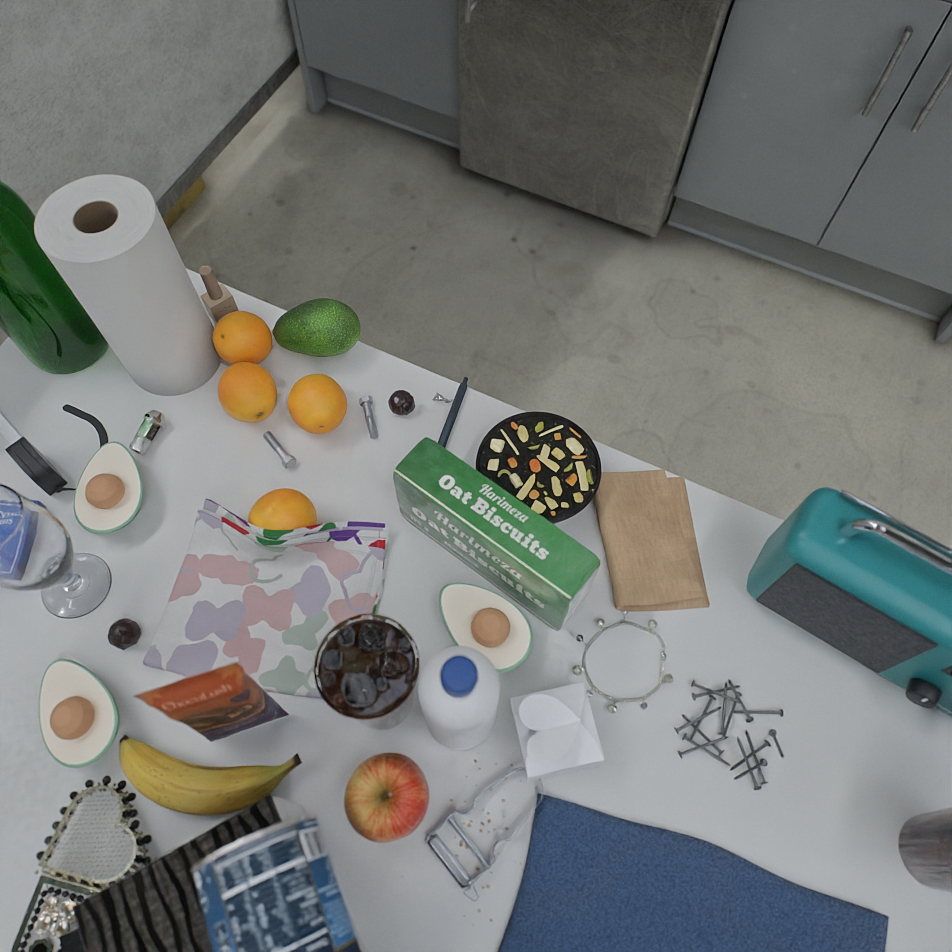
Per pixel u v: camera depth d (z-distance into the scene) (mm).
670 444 1750
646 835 719
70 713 710
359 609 808
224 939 497
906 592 669
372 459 891
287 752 750
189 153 1863
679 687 783
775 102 1577
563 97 1741
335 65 2016
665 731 764
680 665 793
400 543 846
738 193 1791
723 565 841
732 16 1477
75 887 687
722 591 828
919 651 689
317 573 824
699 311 1915
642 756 754
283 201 2052
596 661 793
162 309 804
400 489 786
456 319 1893
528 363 1840
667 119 1671
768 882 703
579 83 1694
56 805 726
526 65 1716
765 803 737
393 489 875
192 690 598
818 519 699
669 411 1788
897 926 694
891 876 712
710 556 845
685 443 1752
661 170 1784
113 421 907
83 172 1599
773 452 1746
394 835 671
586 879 702
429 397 928
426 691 629
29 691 771
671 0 1463
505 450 852
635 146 1763
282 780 739
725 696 764
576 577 718
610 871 705
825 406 1801
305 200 2055
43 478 831
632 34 1551
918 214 1637
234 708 652
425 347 1855
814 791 742
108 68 1551
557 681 784
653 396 1805
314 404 852
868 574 677
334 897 525
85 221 760
